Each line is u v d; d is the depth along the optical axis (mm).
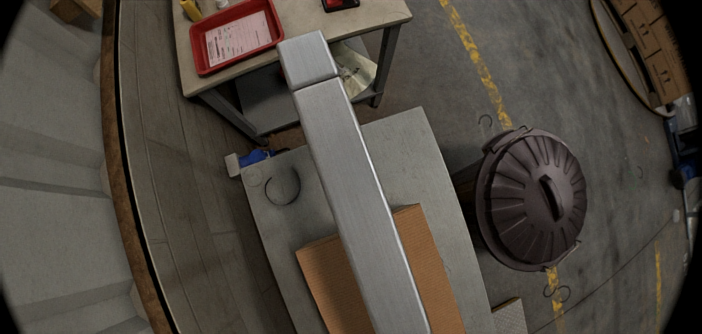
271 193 909
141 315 484
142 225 505
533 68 1771
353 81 1488
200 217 772
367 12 866
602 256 1605
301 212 900
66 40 432
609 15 1731
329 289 679
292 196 906
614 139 1700
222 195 992
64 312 301
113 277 432
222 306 694
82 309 345
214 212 878
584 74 1763
